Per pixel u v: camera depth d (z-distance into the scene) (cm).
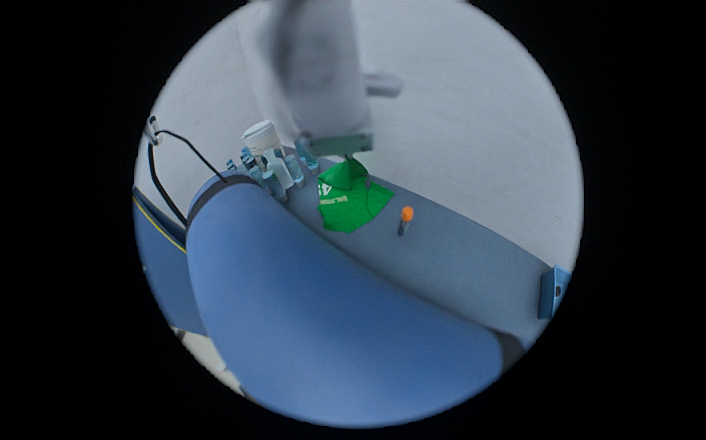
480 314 14.1
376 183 36.3
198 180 43.4
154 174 5.5
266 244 10.6
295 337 5.5
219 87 32.5
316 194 35.7
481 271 19.2
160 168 20.7
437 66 14.9
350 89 8.5
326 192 34.7
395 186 35.2
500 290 15.4
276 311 6.6
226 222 11.5
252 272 8.3
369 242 26.5
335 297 8.3
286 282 8.3
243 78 40.1
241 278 7.8
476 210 29.3
